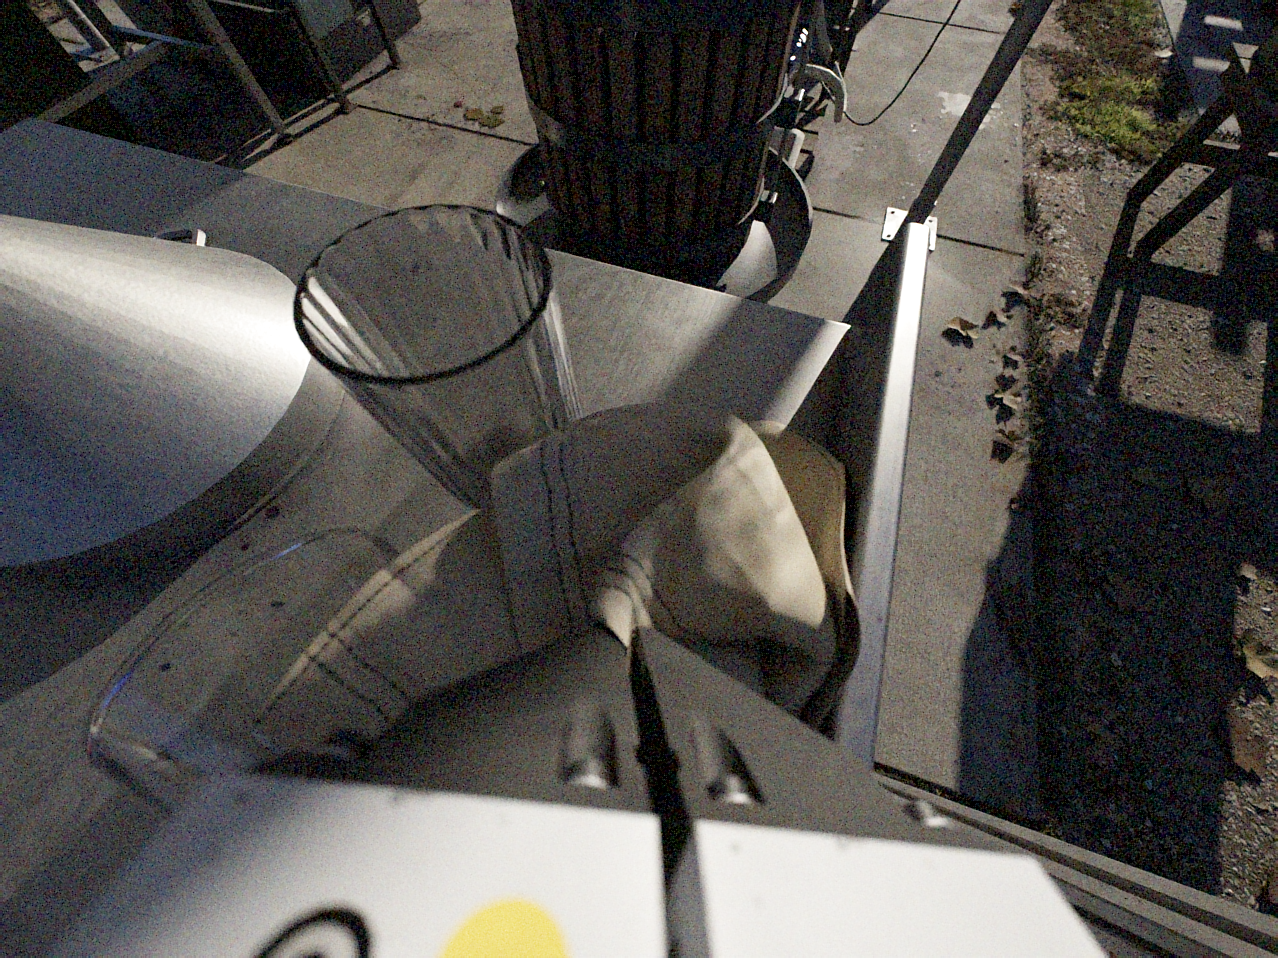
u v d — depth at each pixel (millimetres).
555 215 733
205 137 1749
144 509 167
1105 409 1281
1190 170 1781
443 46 2086
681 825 52
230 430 178
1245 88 1259
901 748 910
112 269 166
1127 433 1245
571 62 510
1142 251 1562
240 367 183
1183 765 907
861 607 123
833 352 239
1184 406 1288
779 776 61
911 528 1113
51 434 153
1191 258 1558
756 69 526
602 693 74
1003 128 1882
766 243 815
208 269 194
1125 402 1290
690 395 225
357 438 211
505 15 2228
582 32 477
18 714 161
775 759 65
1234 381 1330
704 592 112
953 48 2171
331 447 209
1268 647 993
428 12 2226
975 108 1244
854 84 2011
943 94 1989
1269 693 967
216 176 292
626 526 138
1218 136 1883
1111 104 1972
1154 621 1028
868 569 128
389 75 1960
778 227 834
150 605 177
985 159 1785
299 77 1847
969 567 1073
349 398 221
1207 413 1279
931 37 2215
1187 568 1083
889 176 1725
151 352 166
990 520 1126
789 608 107
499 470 130
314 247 266
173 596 179
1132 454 1215
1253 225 1640
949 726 928
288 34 1699
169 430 168
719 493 119
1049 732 929
